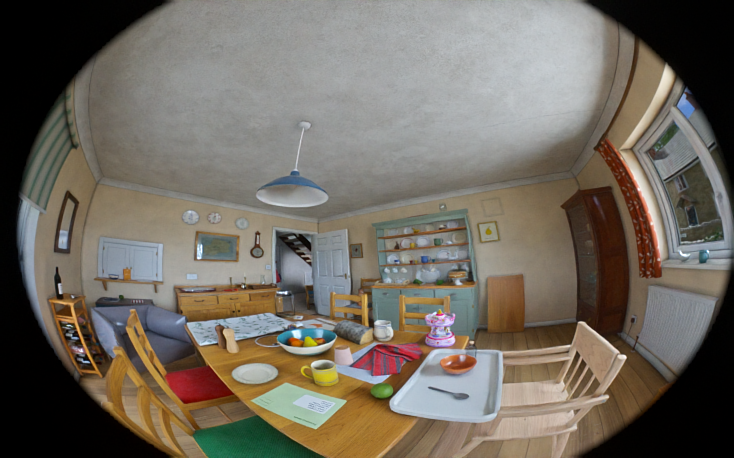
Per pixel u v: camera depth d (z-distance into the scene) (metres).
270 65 0.580
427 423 0.564
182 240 1.909
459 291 2.012
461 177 2.188
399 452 0.310
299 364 0.587
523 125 1.106
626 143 0.655
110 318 0.510
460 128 1.244
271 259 3.029
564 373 0.333
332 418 0.266
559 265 1.808
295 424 0.219
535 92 0.728
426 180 2.276
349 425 0.238
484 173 2.058
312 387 0.424
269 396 0.332
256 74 0.619
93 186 0.795
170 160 1.182
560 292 1.721
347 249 3.358
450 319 0.772
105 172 0.870
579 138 1.097
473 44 0.472
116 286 0.992
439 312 0.831
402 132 1.319
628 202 0.765
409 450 0.321
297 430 0.194
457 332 1.896
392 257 3.002
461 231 2.544
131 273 1.222
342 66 0.670
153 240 1.567
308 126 1.144
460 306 1.969
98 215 0.918
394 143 1.472
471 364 0.486
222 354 0.554
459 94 0.881
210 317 1.632
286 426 0.203
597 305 1.011
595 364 0.200
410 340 0.853
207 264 2.140
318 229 4.047
